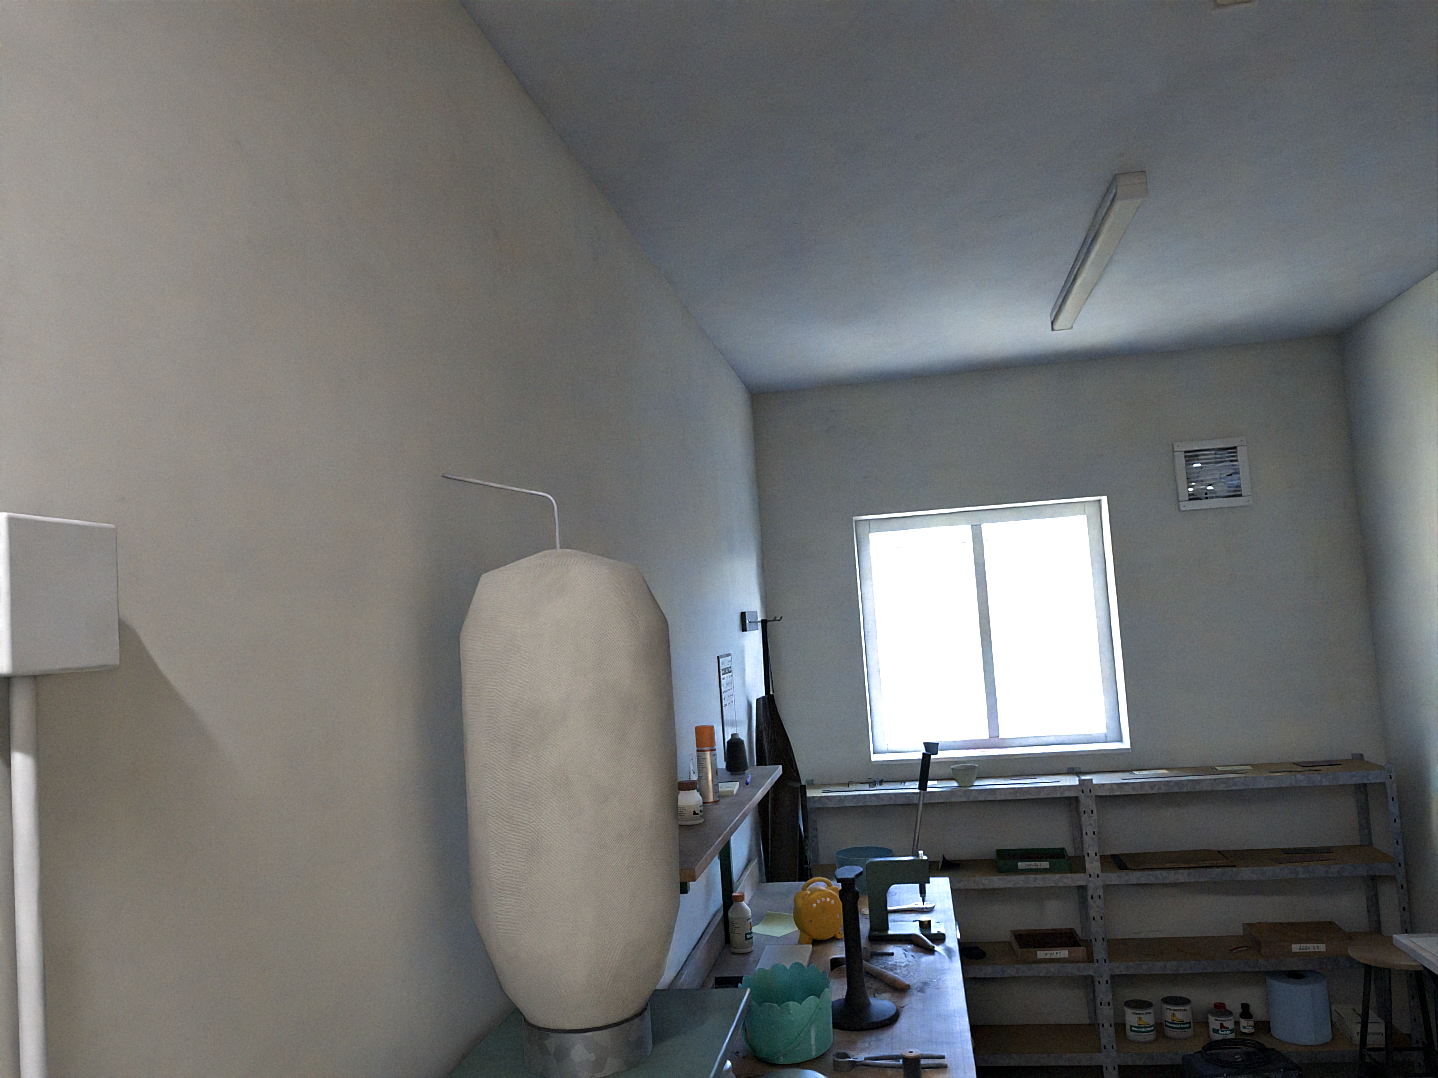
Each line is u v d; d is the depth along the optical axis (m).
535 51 1.796
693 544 3.104
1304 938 3.930
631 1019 1.256
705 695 3.098
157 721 0.859
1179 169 2.483
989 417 4.462
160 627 0.871
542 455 1.850
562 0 1.655
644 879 1.229
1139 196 2.470
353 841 1.139
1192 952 3.997
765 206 2.544
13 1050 0.696
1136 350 4.304
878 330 3.735
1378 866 3.833
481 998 1.422
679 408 3.063
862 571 4.681
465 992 1.376
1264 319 3.937
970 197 2.573
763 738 3.888
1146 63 1.974
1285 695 4.203
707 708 3.112
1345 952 3.851
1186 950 4.025
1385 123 2.298
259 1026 0.954
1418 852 3.904
